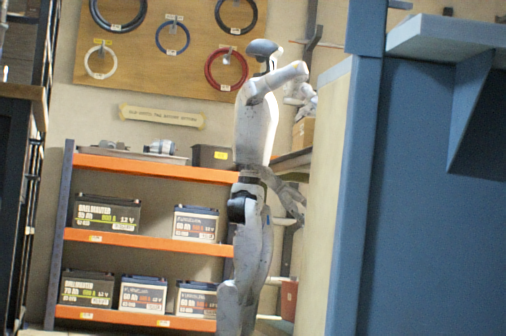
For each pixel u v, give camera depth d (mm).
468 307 2314
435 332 2301
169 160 6460
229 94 6891
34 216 6236
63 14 6818
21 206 4285
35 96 3318
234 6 6919
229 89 6790
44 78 5334
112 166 6370
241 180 4580
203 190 6888
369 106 2290
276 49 4591
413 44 2201
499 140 2340
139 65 6821
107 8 6810
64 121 6788
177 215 6509
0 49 3460
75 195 6483
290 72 4410
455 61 2329
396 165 2306
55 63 6797
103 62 6791
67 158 6332
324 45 6934
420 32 2086
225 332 4424
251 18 6934
